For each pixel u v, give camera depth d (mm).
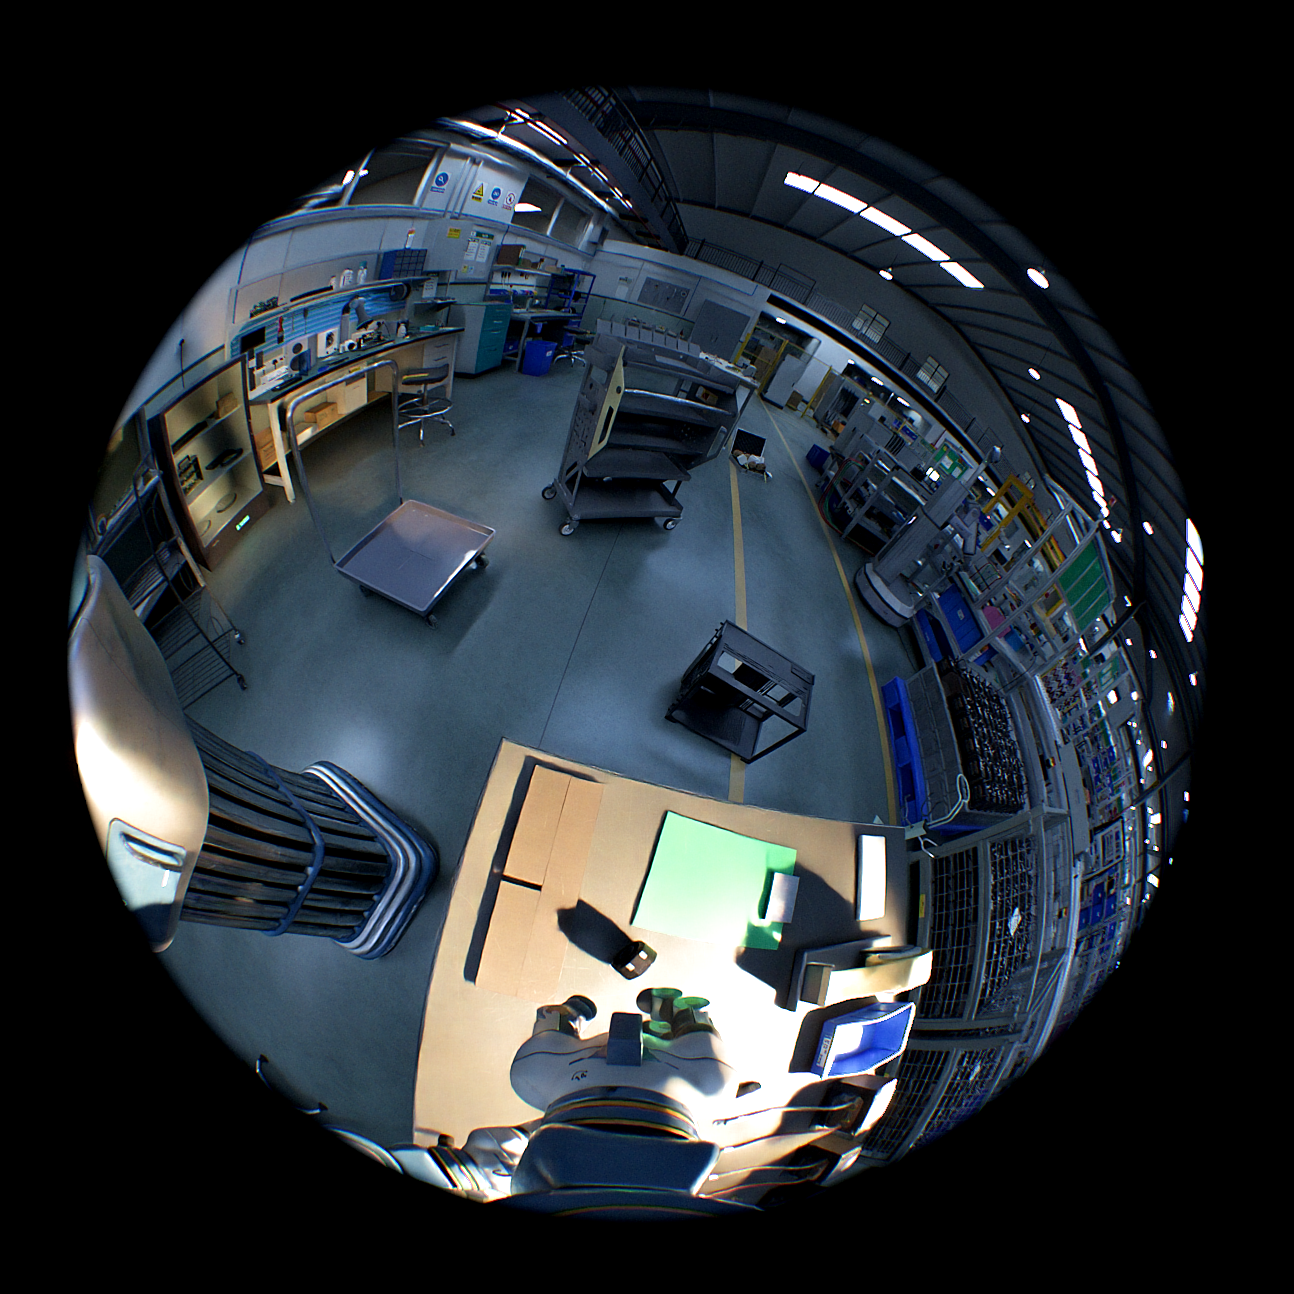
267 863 266
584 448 1555
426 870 747
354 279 914
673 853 387
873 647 2267
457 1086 131
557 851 347
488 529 1453
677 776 1299
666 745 1359
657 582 1856
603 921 321
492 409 2570
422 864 749
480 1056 175
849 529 3121
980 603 1841
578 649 1475
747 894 378
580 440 1574
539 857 337
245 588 1005
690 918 344
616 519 2065
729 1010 279
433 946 705
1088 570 947
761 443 3322
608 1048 81
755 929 351
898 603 2348
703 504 2524
